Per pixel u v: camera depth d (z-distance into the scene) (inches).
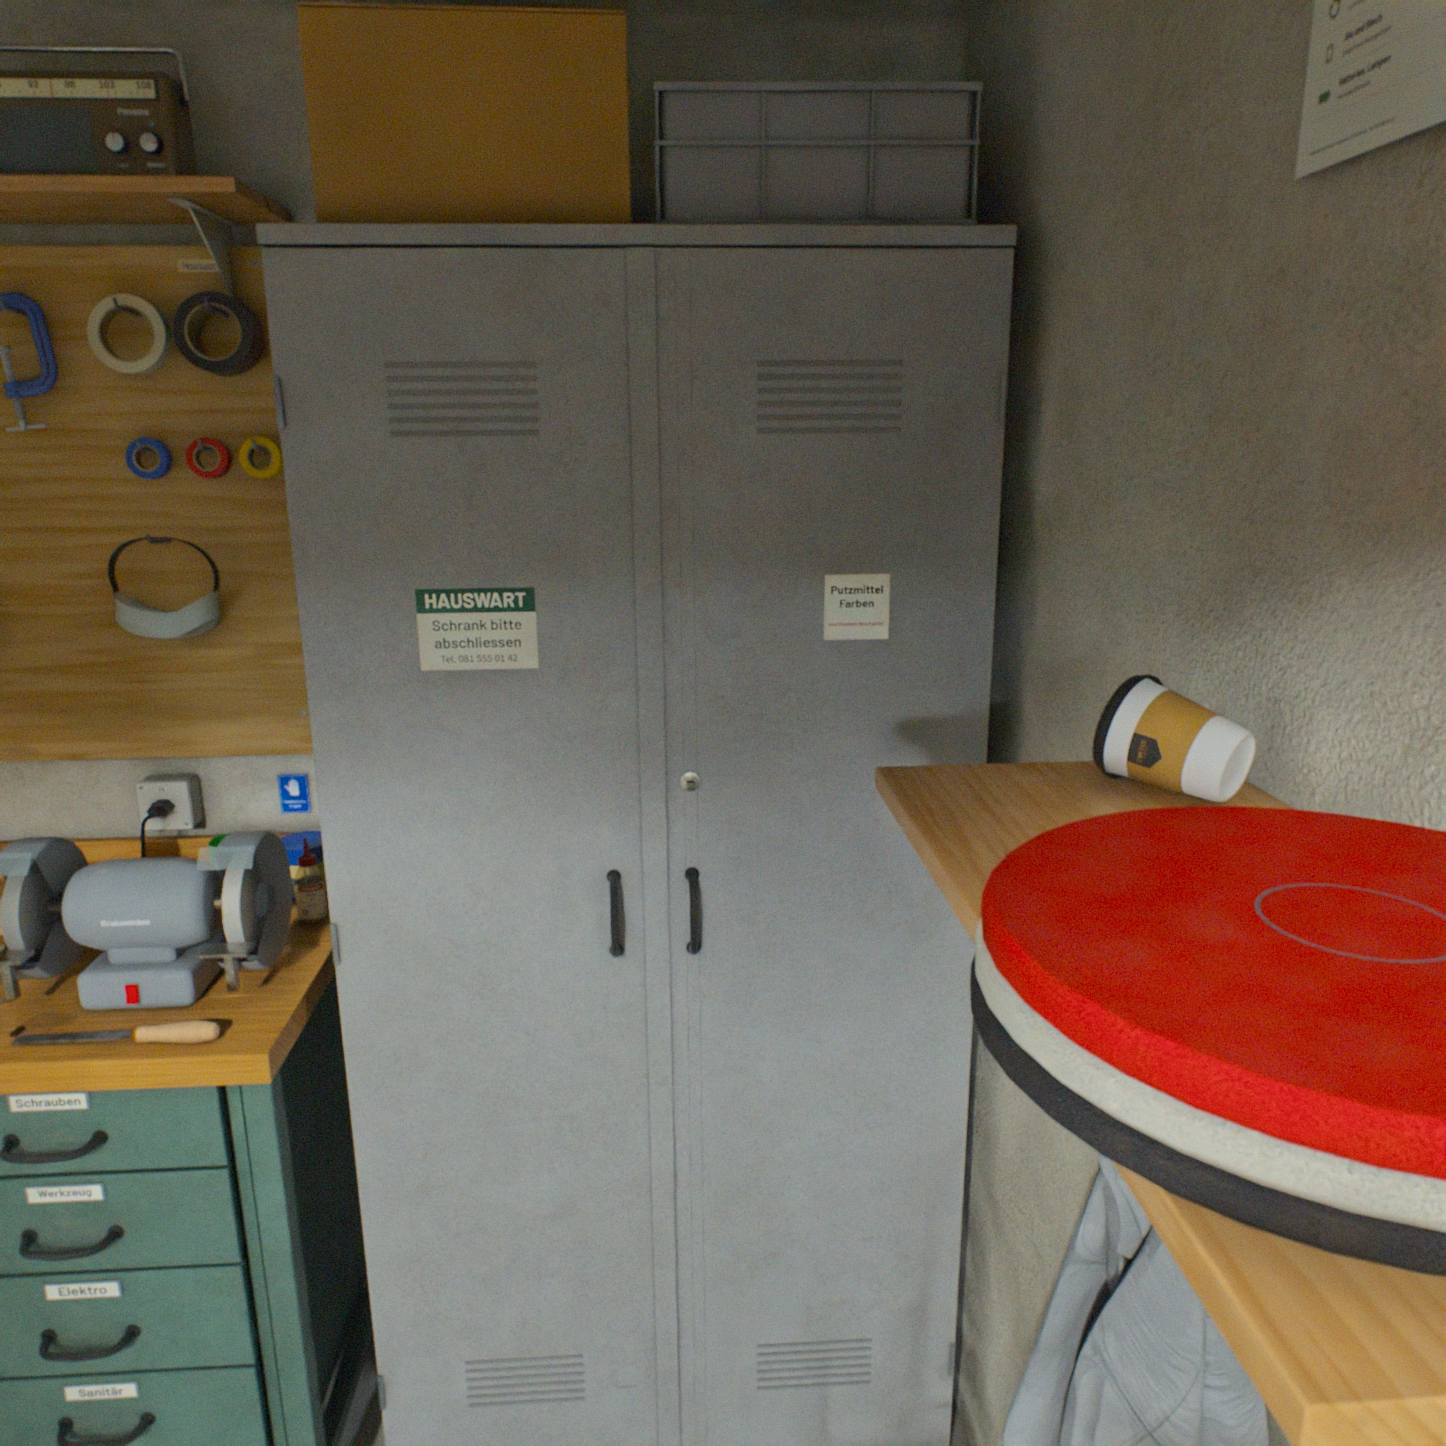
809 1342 68.46
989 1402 68.33
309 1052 68.26
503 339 52.84
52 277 66.02
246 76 65.44
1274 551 34.95
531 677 57.01
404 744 57.47
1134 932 19.38
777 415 54.45
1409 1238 14.81
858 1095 64.35
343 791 57.90
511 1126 63.45
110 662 71.88
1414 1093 14.63
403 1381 67.36
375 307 52.14
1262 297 35.02
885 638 57.62
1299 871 21.99
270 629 71.99
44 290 66.16
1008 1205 63.43
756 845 60.08
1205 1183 16.06
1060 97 51.71
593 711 57.66
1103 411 47.59
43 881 59.15
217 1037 55.92
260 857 58.91
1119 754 34.82
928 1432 70.82
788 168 54.10
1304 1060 15.41
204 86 65.39
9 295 64.48
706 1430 69.70
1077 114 49.71
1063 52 51.53
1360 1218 15.04
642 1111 63.73
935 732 59.10
